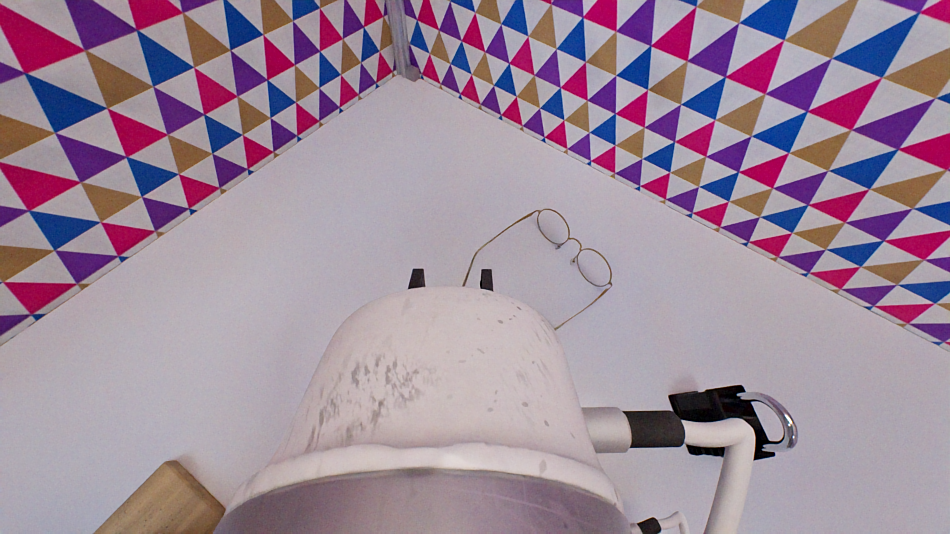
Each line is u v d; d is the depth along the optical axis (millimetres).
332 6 406
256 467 283
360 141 479
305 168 445
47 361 306
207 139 366
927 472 333
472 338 74
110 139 298
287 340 336
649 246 437
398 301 86
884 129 292
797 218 388
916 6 236
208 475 277
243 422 298
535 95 464
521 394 66
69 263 320
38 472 268
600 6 343
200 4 301
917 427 354
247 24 340
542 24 388
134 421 290
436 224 422
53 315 326
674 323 386
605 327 376
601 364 354
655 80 365
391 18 483
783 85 308
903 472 331
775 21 281
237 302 350
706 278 421
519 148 504
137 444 283
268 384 315
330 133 481
